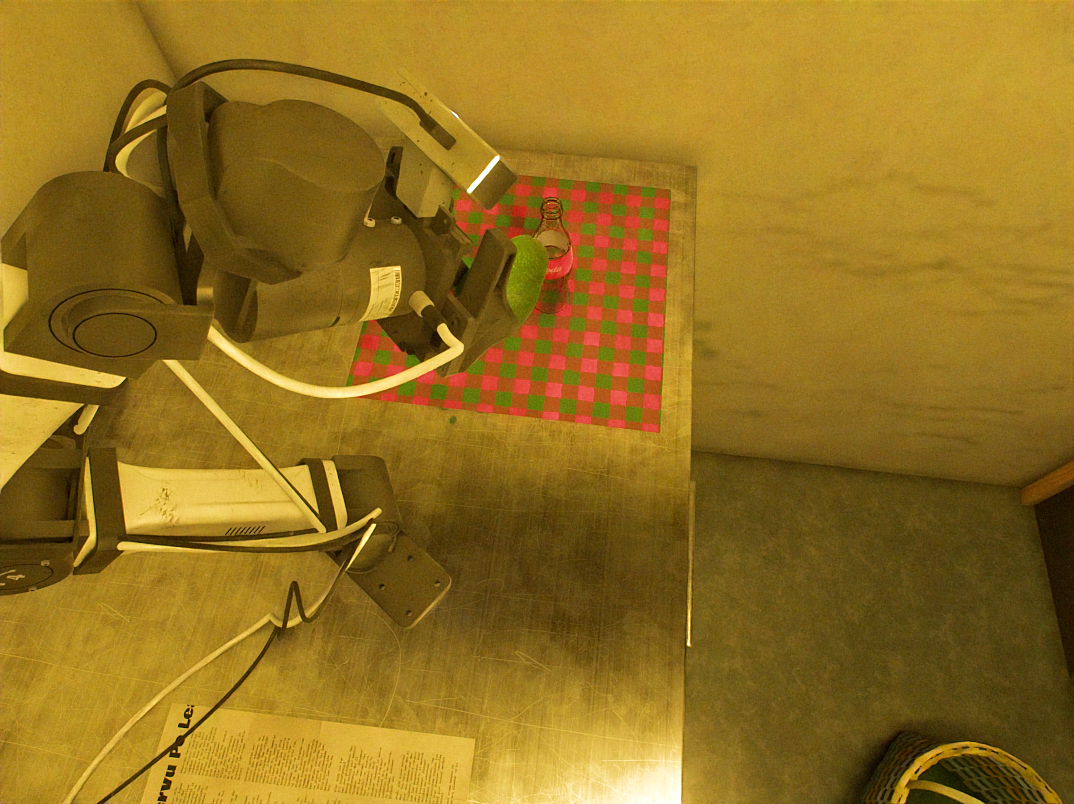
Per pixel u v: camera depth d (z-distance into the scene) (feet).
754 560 5.927
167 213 1.146
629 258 3.073
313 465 2.013
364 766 2.173
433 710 2.248
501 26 2.927
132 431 2.683
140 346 1.060
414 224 1.338
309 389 1.213
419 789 2.146
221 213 0.975
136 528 1.634
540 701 2.262
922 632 5.671
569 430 2.698
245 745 2.197
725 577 5.860
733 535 6.023
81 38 2.744
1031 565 5.925
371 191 1.032
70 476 1.617
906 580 5.860
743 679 5.500
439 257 1.311
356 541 2.028
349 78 1.043
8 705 2.245
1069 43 2.707
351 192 0.997
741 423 5.804
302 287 1.168
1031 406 5.039
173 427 2.691
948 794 4.030
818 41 2.820
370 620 2.373
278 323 1.171
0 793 2.134
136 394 2.755
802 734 5.326
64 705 2.246
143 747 2.193
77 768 2.166
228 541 1.887
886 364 4.788
